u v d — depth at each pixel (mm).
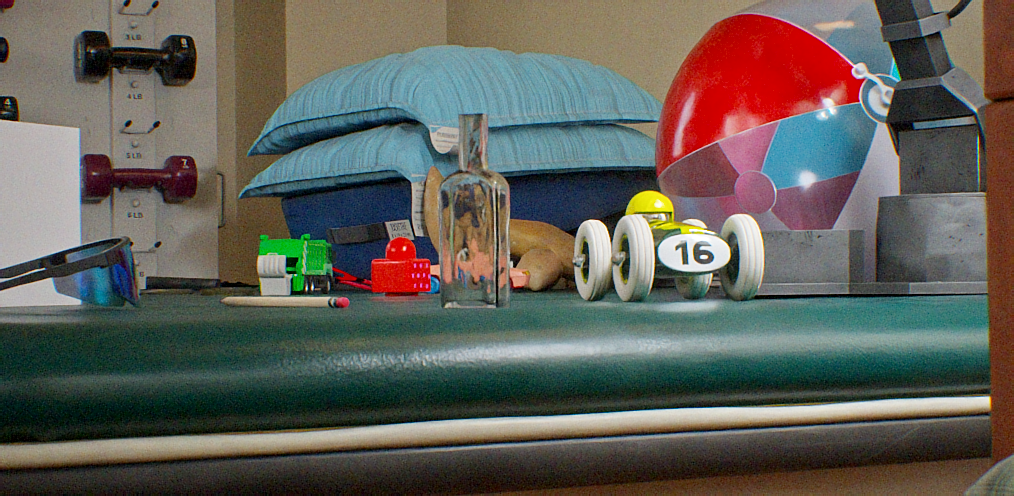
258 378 931
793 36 1742
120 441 902
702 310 1092
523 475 1000
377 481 961
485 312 1038
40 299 1521
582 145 2644
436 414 982
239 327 957
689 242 1175
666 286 2520
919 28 1498
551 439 1011
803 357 1085
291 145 2902
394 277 1830
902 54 1529
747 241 1172
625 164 2667
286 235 4181
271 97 4268
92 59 3223
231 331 950
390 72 2630
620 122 2710
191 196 3322
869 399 1119
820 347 1093
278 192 2868
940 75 1511
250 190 2924
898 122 1564
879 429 1110
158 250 3362
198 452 918
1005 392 784
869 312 1137
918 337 1129
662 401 1044
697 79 1788
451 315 1023
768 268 1531
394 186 2606
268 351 942
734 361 1063
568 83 2679
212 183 3410
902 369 1115
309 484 944
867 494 1150
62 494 886
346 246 2780
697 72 1795
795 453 1082
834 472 1139
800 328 1098
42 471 885
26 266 1376
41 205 1523
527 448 1001
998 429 788
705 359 1054
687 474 1048
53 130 1538
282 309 1207
